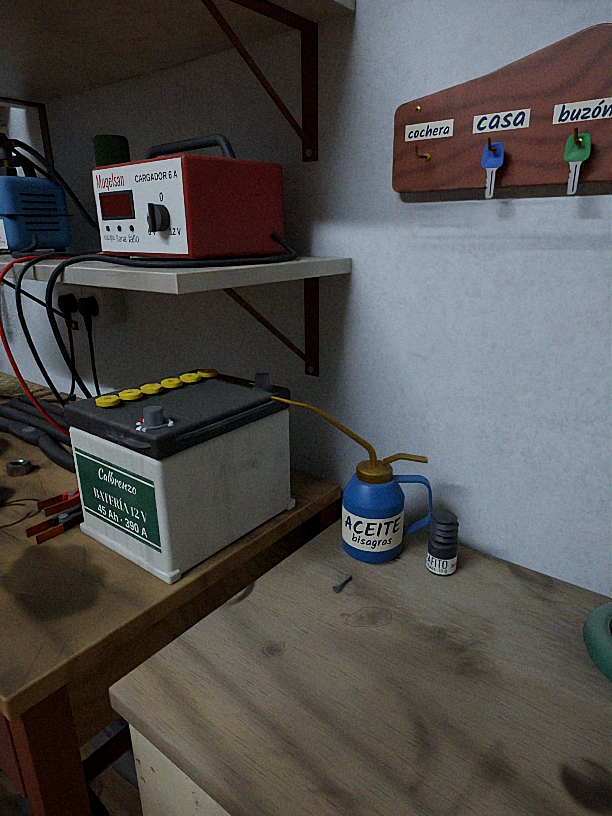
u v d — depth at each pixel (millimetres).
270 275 579
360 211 672
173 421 554
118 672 571
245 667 495
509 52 526
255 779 395
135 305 1018
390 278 670
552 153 511
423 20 567
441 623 547
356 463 783
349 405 763
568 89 490
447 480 695
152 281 505
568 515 609
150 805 509
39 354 1317
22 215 866
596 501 586
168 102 827
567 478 599
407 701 458
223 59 741
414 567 637
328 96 658
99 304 1006
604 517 585
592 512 592
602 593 608
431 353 662
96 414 579
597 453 572
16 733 470
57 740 477
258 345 844
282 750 416
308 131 684
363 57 618
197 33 668
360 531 635
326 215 704
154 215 575
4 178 842
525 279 572
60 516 673
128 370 1091
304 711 450
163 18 619
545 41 505
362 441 632
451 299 628
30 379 1385
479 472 664
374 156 641
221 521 611
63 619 516
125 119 898
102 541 635
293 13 607
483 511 675
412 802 377
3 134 844
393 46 594
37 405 717
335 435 793
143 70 821
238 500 628
